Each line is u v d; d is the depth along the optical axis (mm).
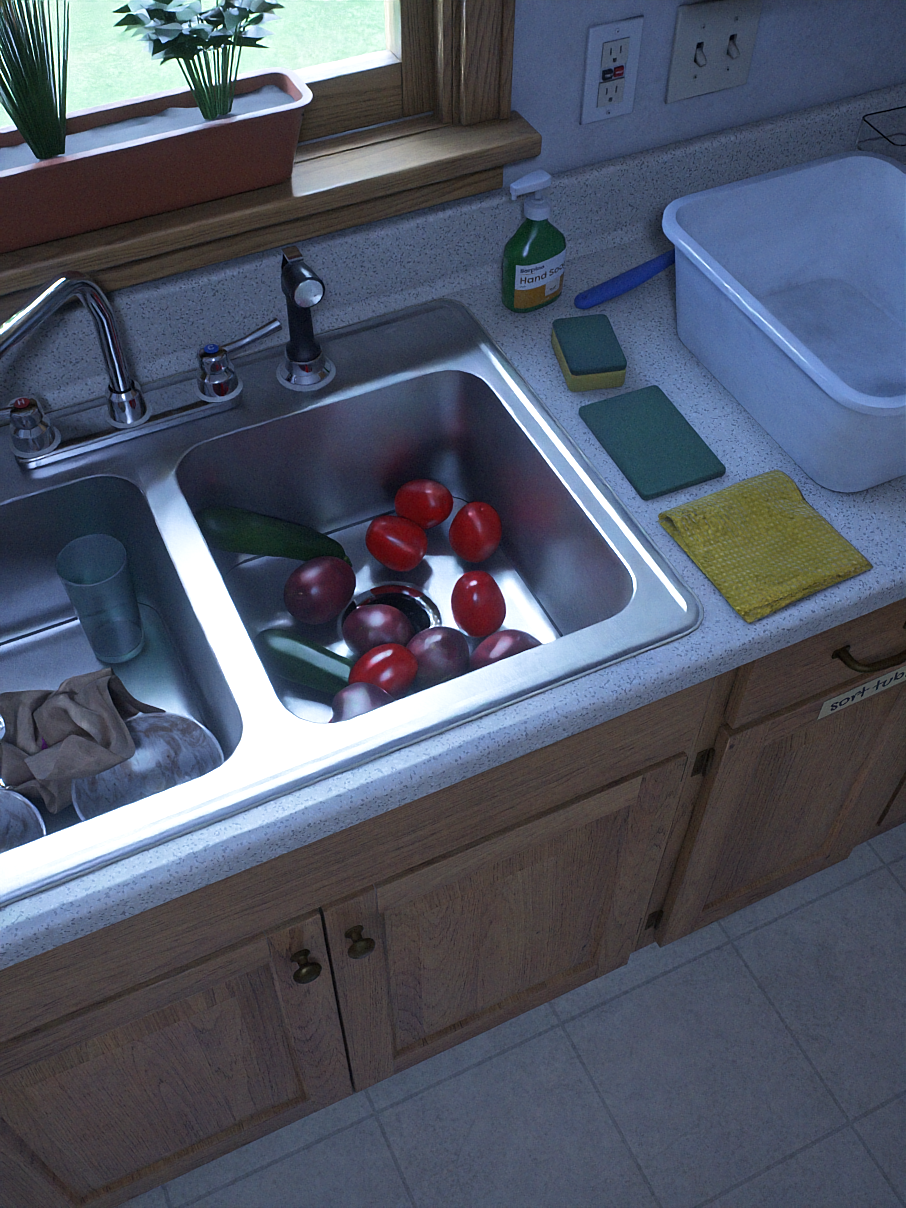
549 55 1326
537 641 1284
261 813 1004
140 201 1191
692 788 1430
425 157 1289
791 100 1527
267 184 1244
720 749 1353
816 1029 1805
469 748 1044
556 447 1284
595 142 1439
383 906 1242
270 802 1012
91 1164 1398
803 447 1242
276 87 1224
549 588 1364
